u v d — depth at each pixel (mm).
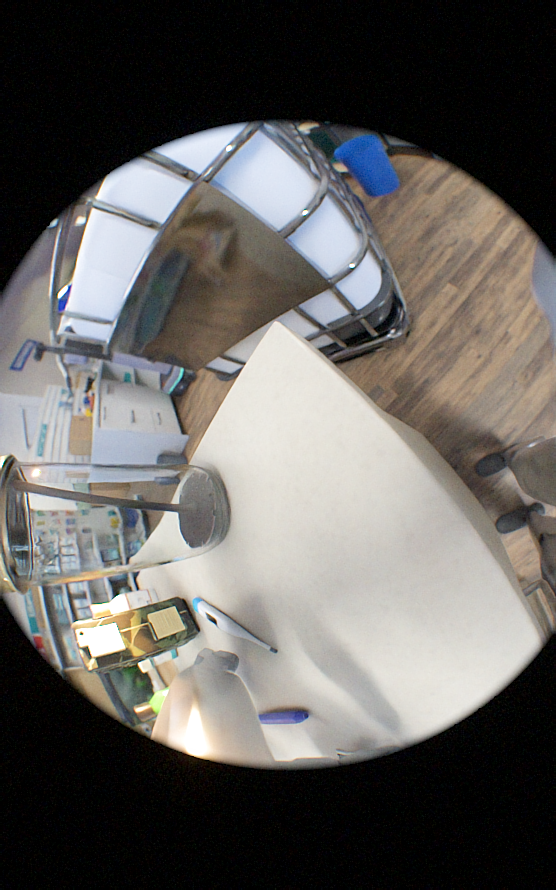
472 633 67
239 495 174
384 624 96
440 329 802
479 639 63
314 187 340
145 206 267
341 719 99
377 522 105
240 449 176
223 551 188
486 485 684
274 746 138
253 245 406
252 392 170
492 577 67
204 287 519
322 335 826
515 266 533
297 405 141
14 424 2018
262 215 354
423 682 74
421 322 854
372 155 619
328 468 125
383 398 977
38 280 2351
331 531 122
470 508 326
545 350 515
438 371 817
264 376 162
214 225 338
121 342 679
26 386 2011
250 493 166
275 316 690
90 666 114
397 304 810
